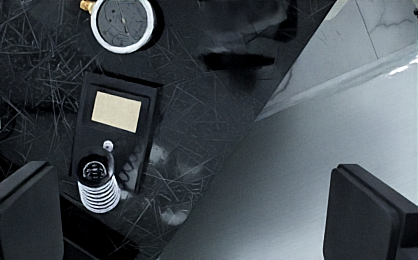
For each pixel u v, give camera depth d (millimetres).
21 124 463
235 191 757
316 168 685
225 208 700
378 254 81
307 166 712
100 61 437
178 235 676
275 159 827
